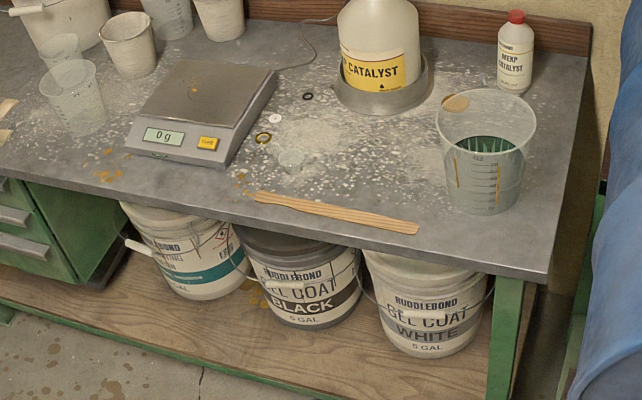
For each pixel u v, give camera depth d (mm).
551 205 1275
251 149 1466
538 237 1232
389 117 1481
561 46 1546
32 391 2192
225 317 2062
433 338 1811
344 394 1855
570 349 1877
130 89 1658
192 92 1522
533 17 1528
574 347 1880
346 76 1503
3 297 2210
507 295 1322
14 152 1562
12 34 1920
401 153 1408
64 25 1721
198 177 1431
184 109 1487
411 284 1642
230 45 1724
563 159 1347
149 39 1638
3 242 1845
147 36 1626
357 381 1876
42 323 2371
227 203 1374
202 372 2180
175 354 2024
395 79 1451
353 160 1410
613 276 940
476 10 1567
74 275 1911
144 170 1464
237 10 1692
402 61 1427
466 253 1228
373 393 1847
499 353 1470
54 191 1757
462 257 1224
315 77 1599
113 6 1913
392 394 1838
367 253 1673
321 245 1713
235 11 1688
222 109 1470
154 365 2215
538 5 1528
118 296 2156
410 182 1354
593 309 973
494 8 1574
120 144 1530
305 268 1766
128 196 1436
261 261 1795
